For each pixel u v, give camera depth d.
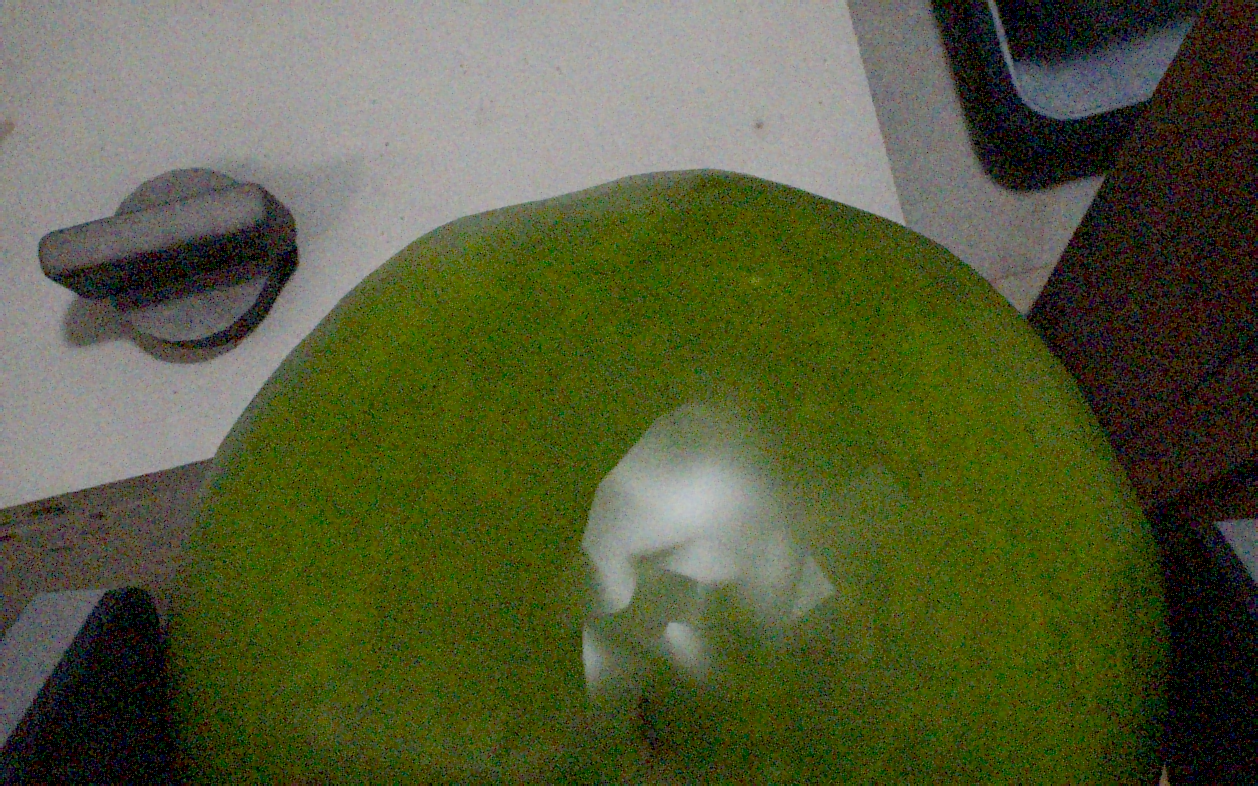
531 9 0.261
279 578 0.094
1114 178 0.270
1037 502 0.095
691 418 0.090
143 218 0.239
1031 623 0.092
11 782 0.091
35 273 0.263
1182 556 0.109
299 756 0.091
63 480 0.257
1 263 0.264
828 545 0.088
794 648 0.087
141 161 0.264
